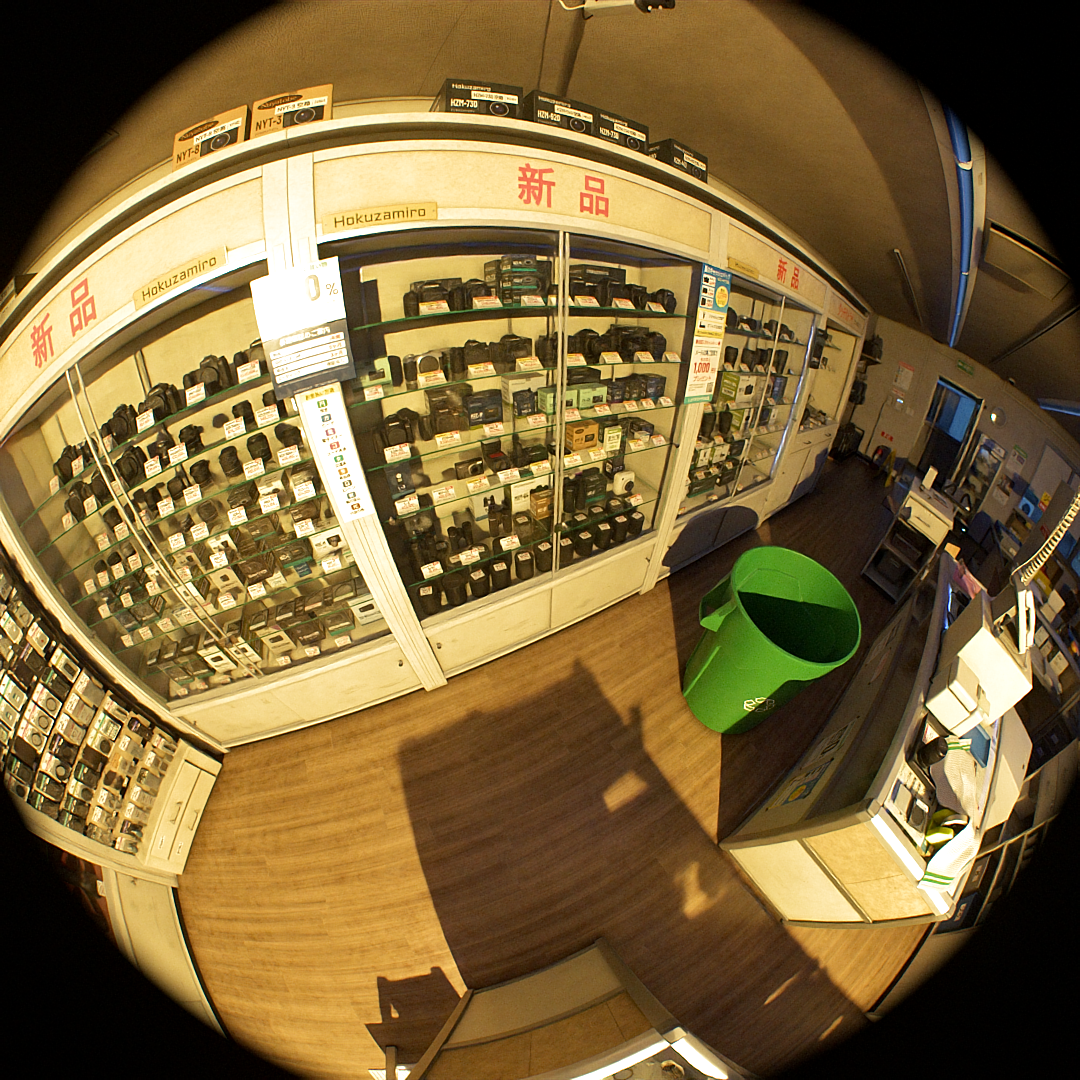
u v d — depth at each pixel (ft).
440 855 3.179
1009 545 3.852
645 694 5.178
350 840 3.126
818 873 1.511
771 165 2.310
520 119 1.505
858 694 3.616
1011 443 4.649
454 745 4.522
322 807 3.428
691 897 2.545
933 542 4.653
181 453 1.872
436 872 2.973
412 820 3.538
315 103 0.741
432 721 4.812
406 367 2.892
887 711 2.516
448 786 4.005
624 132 1.813
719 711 4.194
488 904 2.669
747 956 1.538
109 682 1.870
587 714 4.956
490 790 3.999
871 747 2.250
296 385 2.060
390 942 2.000
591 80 1.408
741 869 2.617
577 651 5.901
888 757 1.476
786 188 2.831
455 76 1.263
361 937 1.955
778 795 3.119
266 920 1.629
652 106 1.758
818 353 5.403
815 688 4.790
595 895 2.766
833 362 7.776
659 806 3.708
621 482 5.389
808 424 7.594
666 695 5.132
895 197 1.278
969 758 0.929
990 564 4.095
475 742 4.581
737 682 3.709
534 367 3.232
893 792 1.203
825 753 2.978
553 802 3.870
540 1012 0.925
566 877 2.998
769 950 1.491
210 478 2.378
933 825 0.730
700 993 1.241
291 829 3.006
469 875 2.988
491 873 3.033
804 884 1.642
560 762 4.349
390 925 2.218
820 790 2.206
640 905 2.580
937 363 7.494
